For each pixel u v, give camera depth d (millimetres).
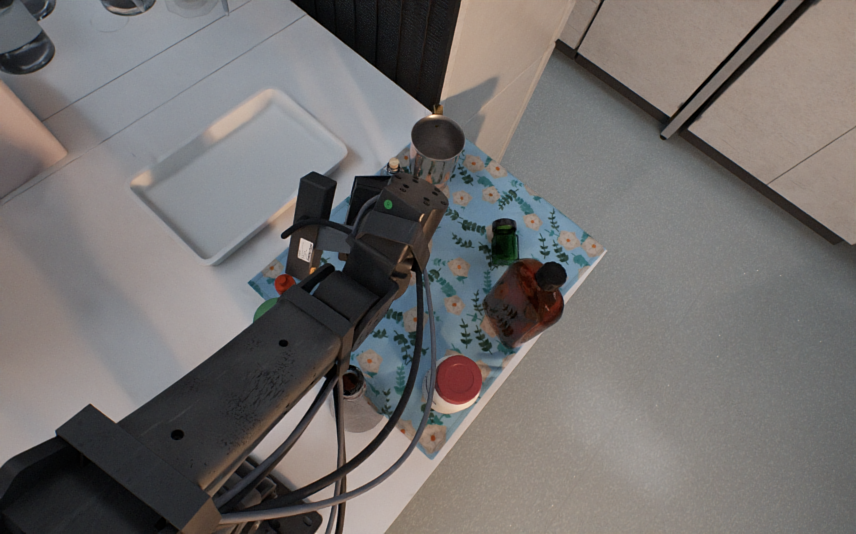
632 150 2037
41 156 703
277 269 704
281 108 809
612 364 1647
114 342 638
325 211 471
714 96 2023
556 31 1186
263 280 695
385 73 921
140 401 614
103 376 620
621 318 1720
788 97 1644
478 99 1062
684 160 2049
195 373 279
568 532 1423
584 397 1590
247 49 864
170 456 235
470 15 745
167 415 252
